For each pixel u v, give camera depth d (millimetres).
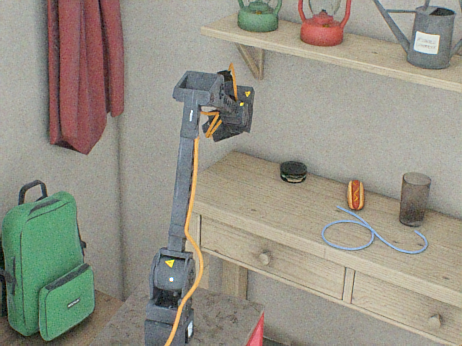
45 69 2245
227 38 2002
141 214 2739
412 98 2015
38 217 2041
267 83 2248
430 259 1862
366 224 1997
